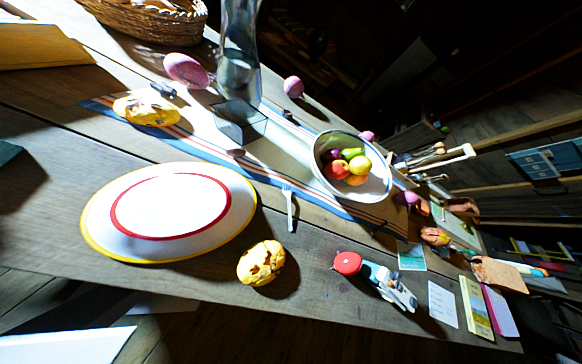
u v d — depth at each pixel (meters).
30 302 0.475
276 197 0.292
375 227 0.391
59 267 0.147
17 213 0.148
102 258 0.161
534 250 2.880
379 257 0.354
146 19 0.264
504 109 1.174
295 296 0.234
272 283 0.227
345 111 2.193
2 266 0.133
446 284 0.433
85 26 0.259
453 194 1.593
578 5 1.224
